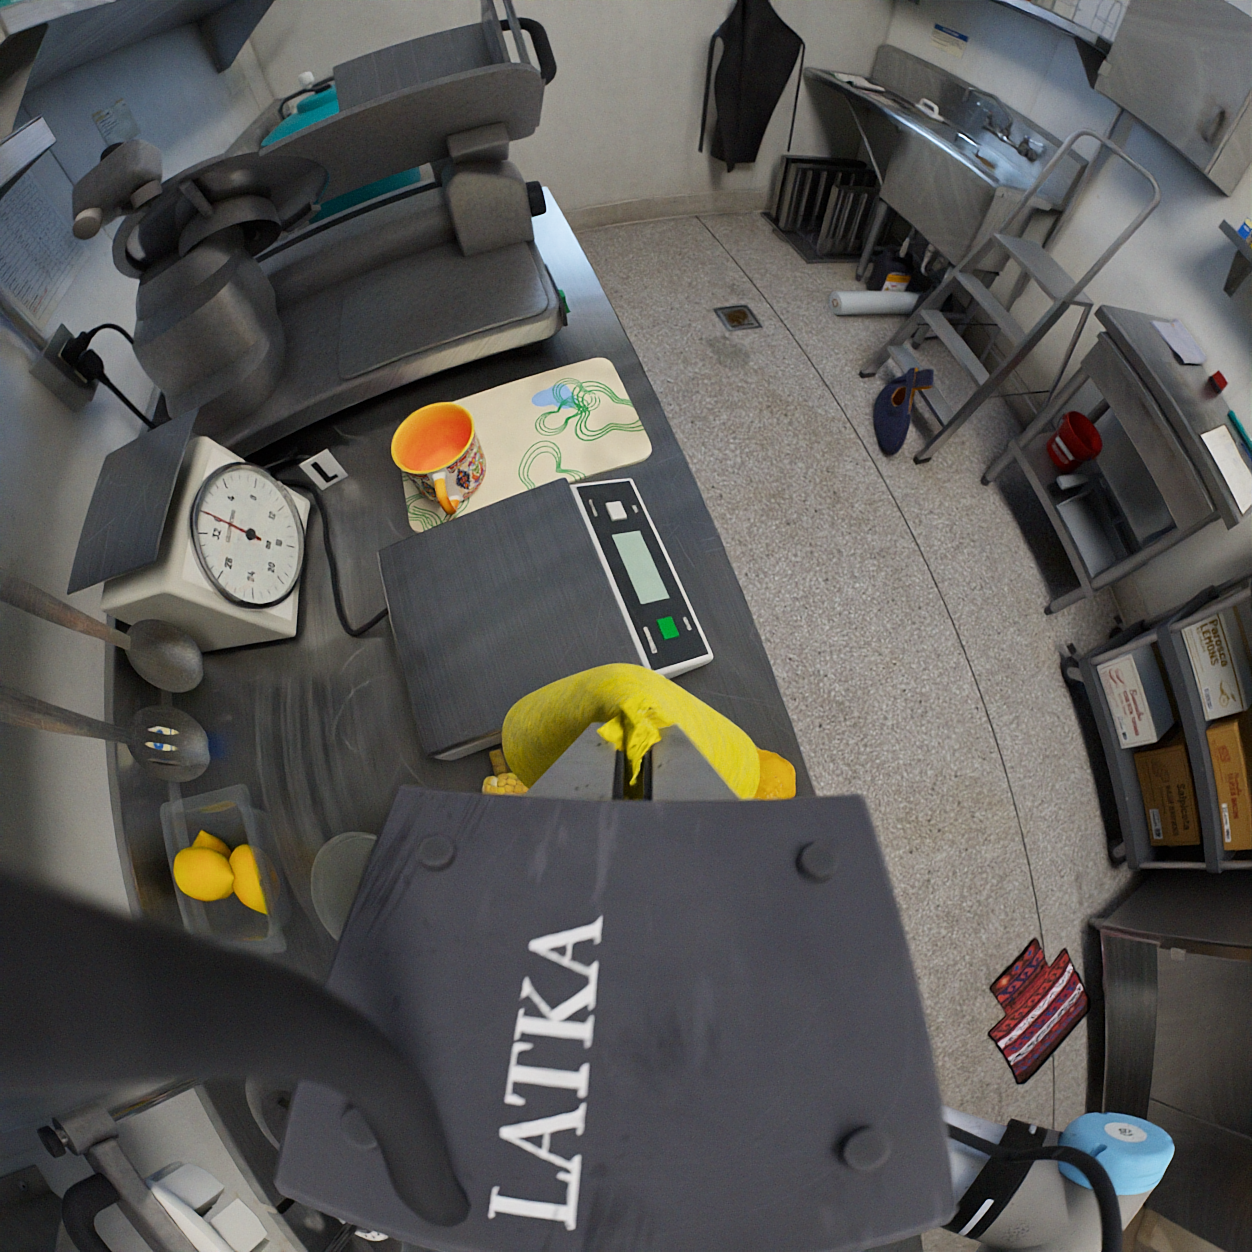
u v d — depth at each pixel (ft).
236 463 1.436
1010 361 3.806
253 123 2.481
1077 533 4.128
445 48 1.310
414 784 1.584
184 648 1.309
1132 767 3.740
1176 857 3.283
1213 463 2.069
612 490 1.737
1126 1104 2.056
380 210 1.955
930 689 4.617
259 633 1.613
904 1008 0.166
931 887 4.051
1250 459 2.059
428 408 1.674
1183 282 2.222
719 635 1.710
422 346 1.815
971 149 3.349
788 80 4.475
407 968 0.189
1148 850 3.436
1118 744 3.829
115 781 1.246
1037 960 3.643
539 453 1.914
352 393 1.855
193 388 1.569
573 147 5.293
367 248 1.948
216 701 1.668
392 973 0.186
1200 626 2.696
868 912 0.211
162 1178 0.293
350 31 2.488
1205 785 2.487
